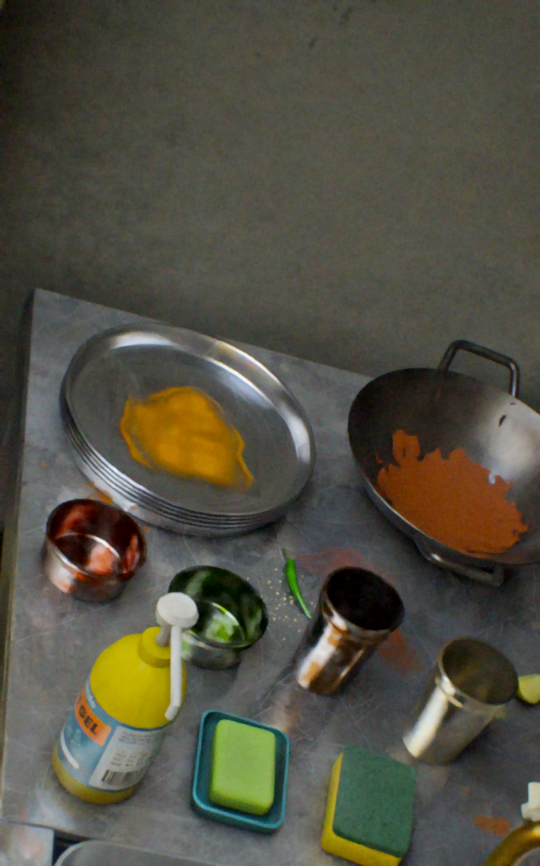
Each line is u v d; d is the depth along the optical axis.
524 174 2.060
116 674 1.625
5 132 2.013
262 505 1.975
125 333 2.039
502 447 2.131
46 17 1.924
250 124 2.012
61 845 2.258
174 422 2.003
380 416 2.086
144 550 1.858
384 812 1.771
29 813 1.683
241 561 1.950
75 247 2.113
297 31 1.940
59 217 2.086
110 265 2.131
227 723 1.779
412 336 2.206
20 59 1.955
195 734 1.796
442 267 2.141
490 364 2.237
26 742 1.728
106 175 2.051
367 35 1.944
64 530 1.887
